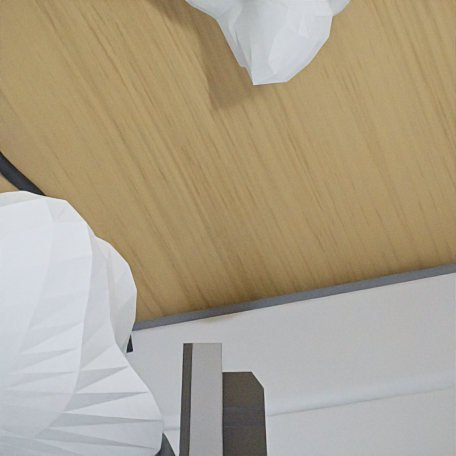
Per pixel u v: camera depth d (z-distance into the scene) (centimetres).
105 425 21.5
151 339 56.6
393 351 50.2
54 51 51.3
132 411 21.6
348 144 51.6
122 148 53.6
